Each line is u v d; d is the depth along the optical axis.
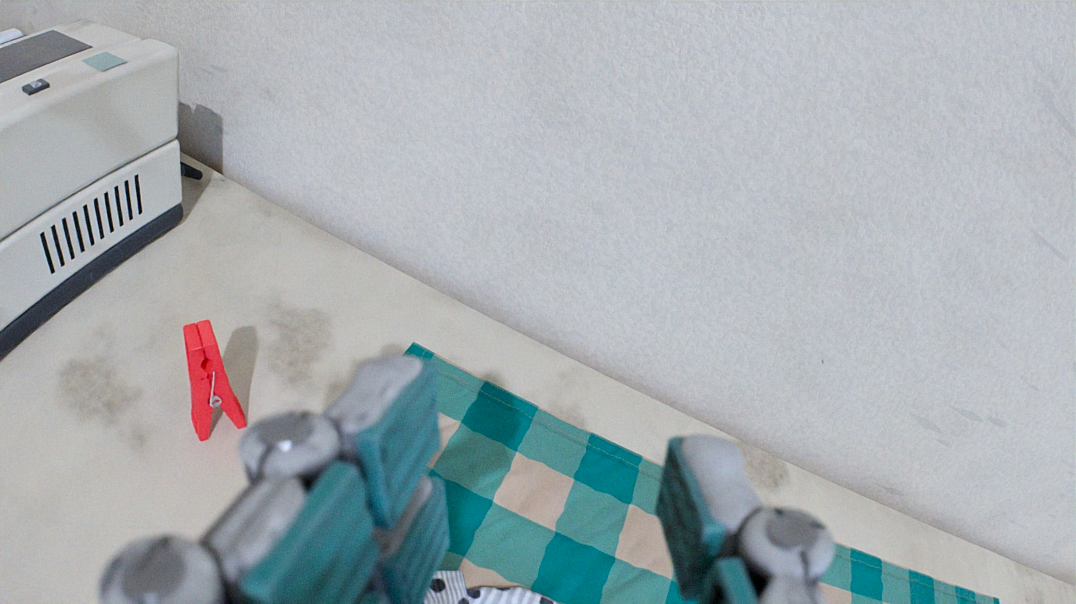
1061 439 0.253
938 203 0.225
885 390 0.294
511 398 0.301
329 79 0.308
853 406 0.309
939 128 0.206
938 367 0.271
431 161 0.318
